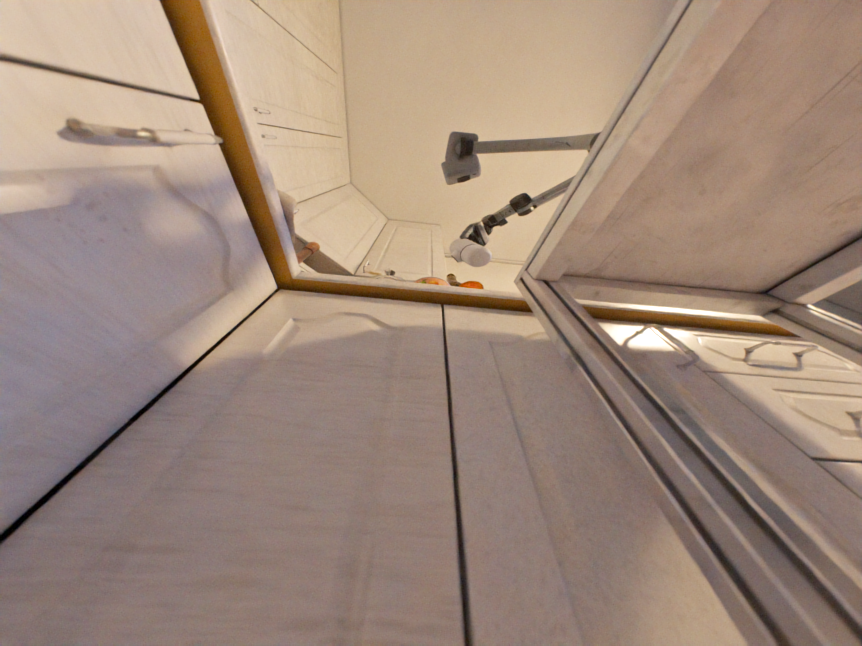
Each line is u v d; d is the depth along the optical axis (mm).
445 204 1753
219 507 177
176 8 202
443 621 144
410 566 162
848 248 329
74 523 162
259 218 344
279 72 744
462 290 450
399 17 1104
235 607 140
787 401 333
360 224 1349
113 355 200
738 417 299
